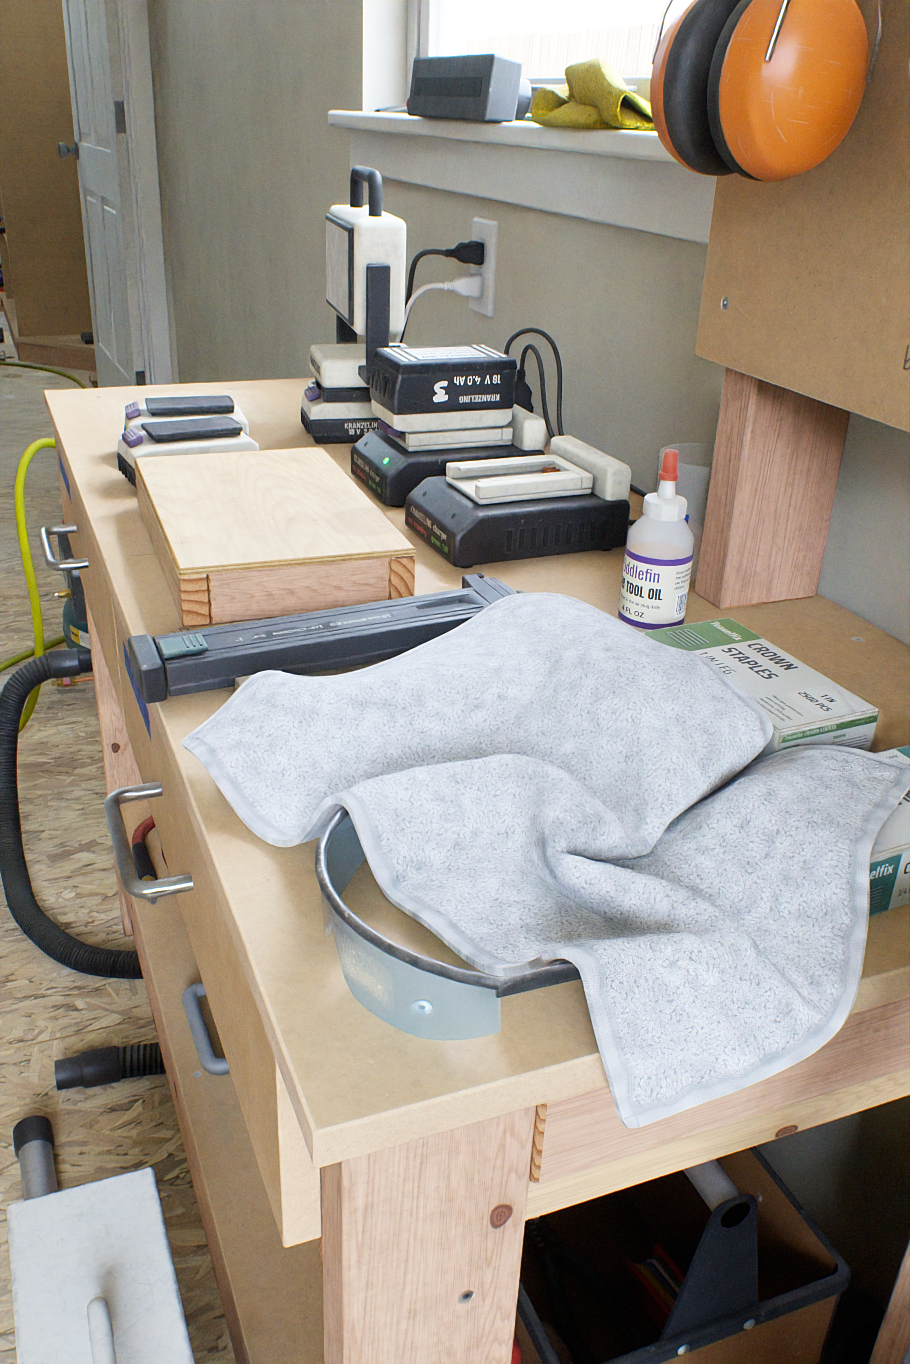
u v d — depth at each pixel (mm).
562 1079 456
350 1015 472
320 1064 448
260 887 546
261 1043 522
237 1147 1106
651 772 587
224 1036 643
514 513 920
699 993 459
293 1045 456
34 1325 784
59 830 1977
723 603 867
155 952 1353
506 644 694
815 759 595
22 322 5278
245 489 951
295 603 828
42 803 2050
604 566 946
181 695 717
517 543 932
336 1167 488
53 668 1872
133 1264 829
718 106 607
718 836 555
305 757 611
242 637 732
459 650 703
